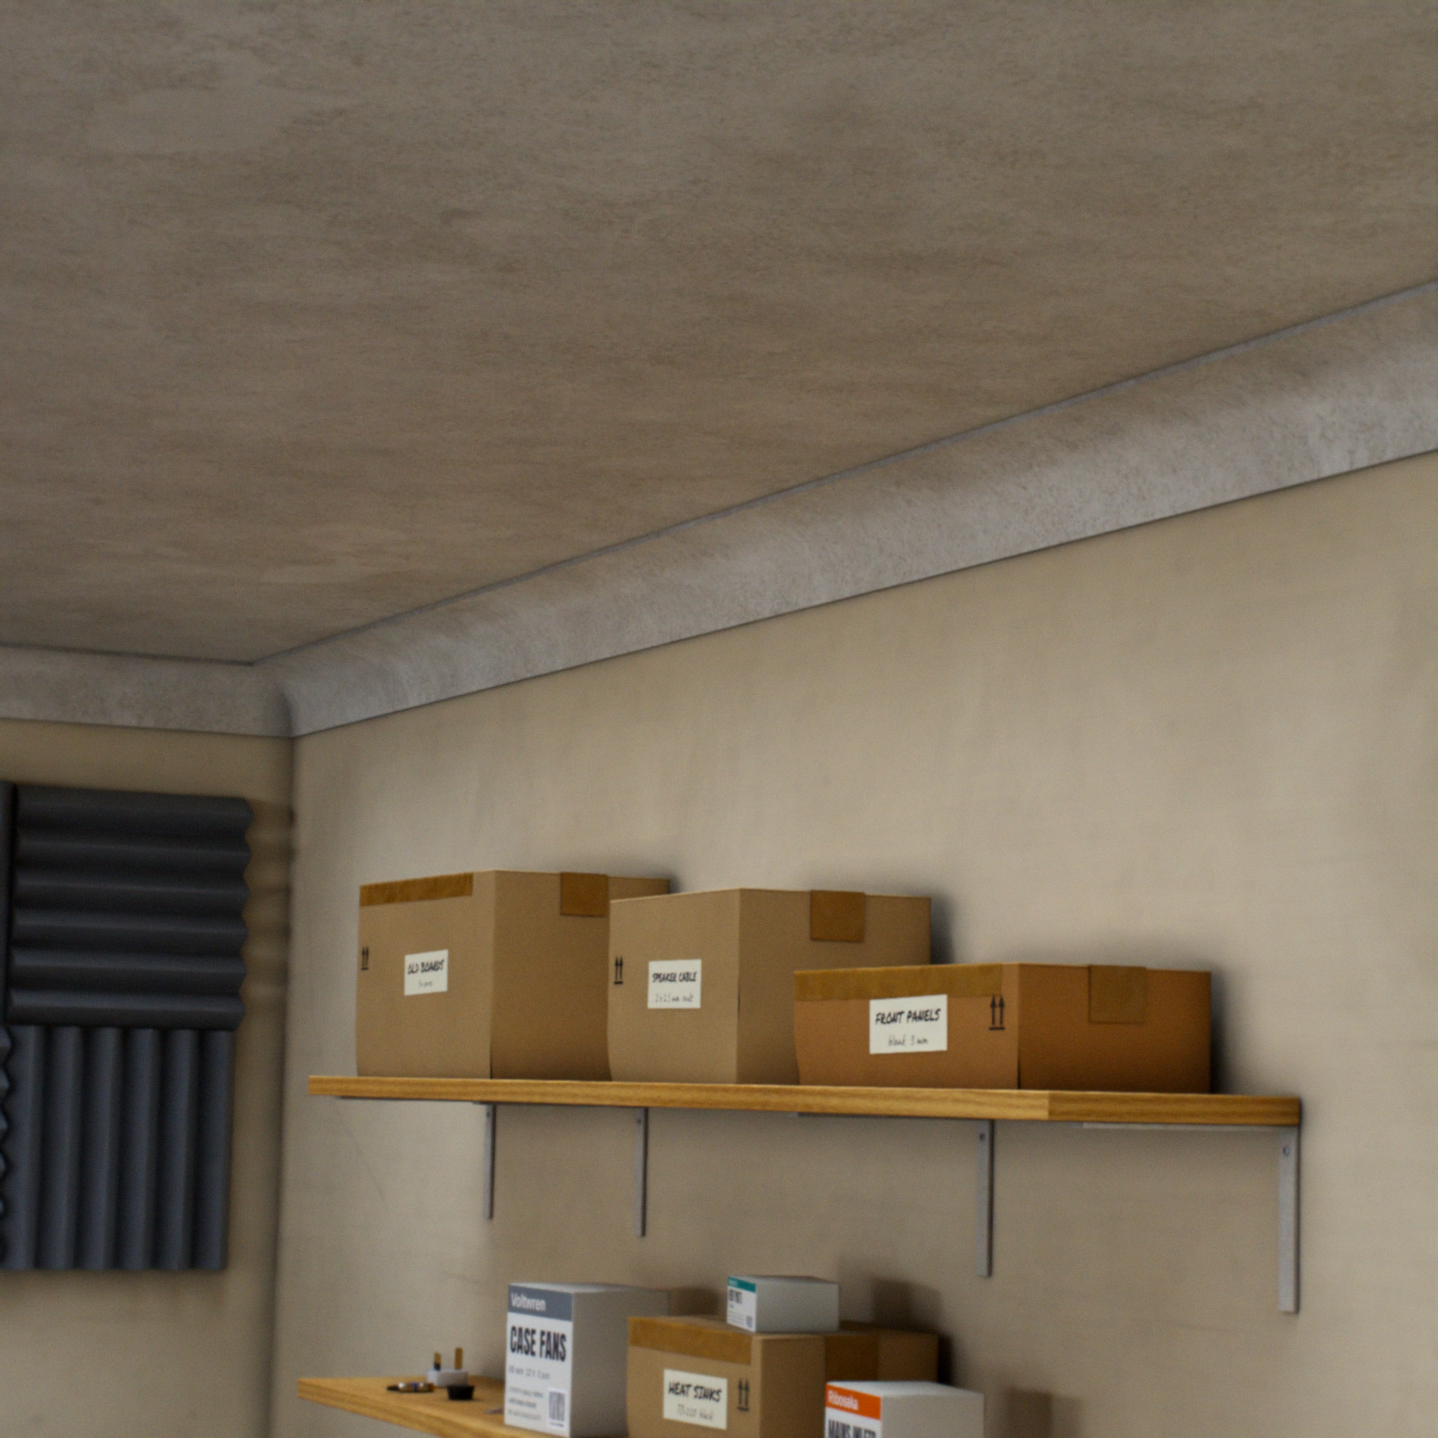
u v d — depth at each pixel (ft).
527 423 8.796
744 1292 9.108
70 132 6.172
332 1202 13.535
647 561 10.811
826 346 7.806
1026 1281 8.782
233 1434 13.967
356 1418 13.124
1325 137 6.022
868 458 9.175
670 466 9.360
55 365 8.207
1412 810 7.470
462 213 6.684
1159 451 8.366
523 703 12.103
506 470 9.478
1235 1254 7.956
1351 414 7.699
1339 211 6.520
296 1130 13.983
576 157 6.262
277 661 13.782
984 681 9.187
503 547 10.841
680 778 10.880
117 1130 13.813
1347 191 6.376
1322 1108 7.691
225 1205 13.940
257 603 12.249
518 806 12.080
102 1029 13.753
